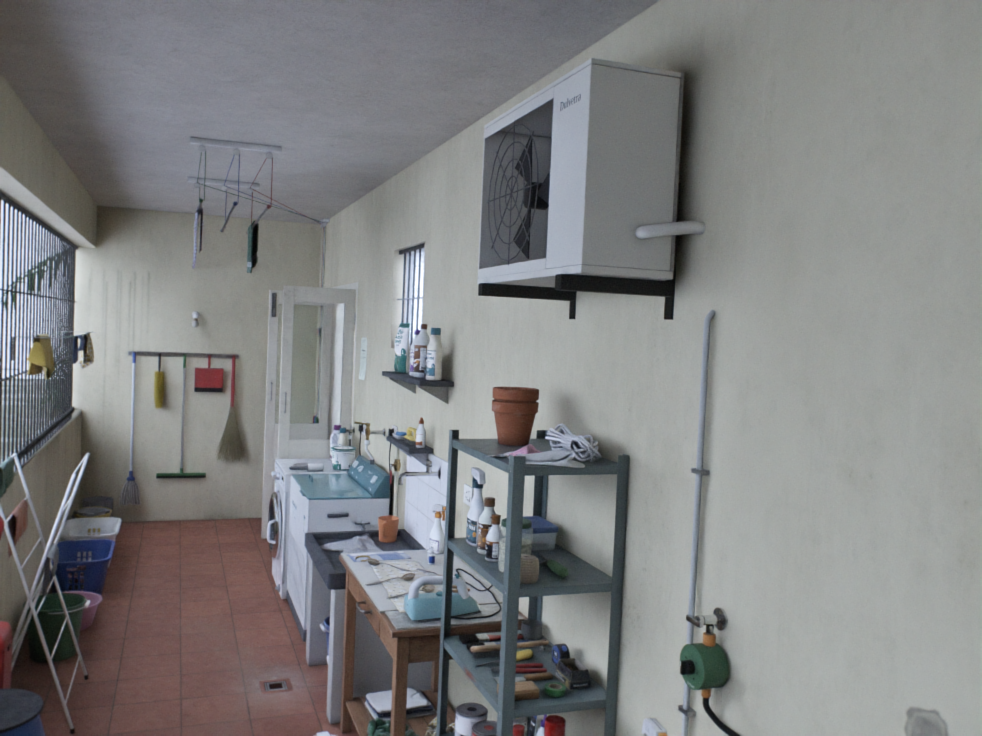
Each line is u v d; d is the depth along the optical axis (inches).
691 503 85.79
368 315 234.46
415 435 174.80
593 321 107.18
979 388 55.38
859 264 65.46
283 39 112.79
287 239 314.82
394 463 191.72
